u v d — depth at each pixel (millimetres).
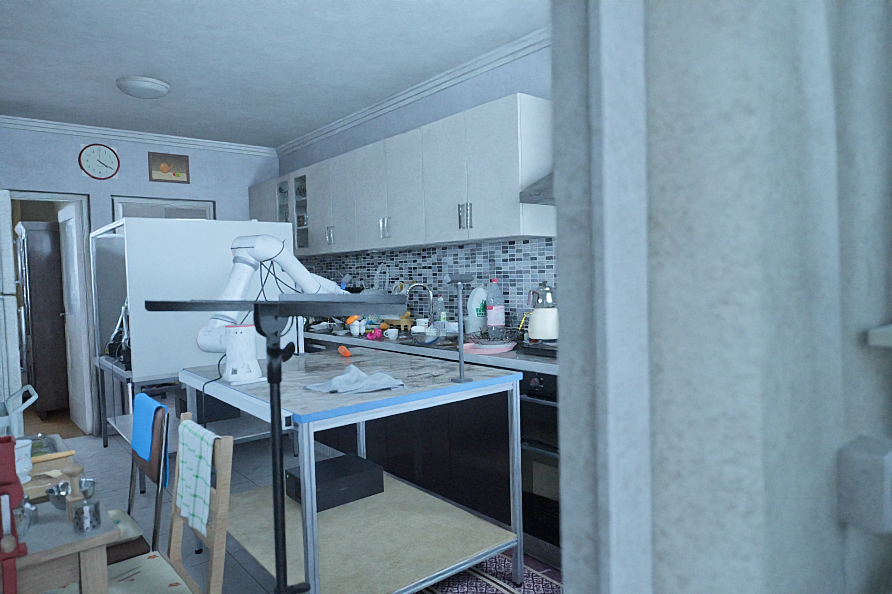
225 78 3727
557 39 565
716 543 529
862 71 671
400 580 2011
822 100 588
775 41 510
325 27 3009
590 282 549
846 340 647
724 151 506
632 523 554
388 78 3819
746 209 494
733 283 506
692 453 542
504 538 2304
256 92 4026
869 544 714
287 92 4046
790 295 540
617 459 538
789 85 532
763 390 503
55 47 3160
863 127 677
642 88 555
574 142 556
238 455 4240
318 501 2612
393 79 3842
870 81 692
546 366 2429
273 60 3443
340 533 2392
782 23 519
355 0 2723
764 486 507
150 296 3528
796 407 553
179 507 1746
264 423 4251
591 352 552
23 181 4524
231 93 4031
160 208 7003
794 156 542
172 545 1781
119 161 4914
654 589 580
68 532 1271
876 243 717
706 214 521
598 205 526
